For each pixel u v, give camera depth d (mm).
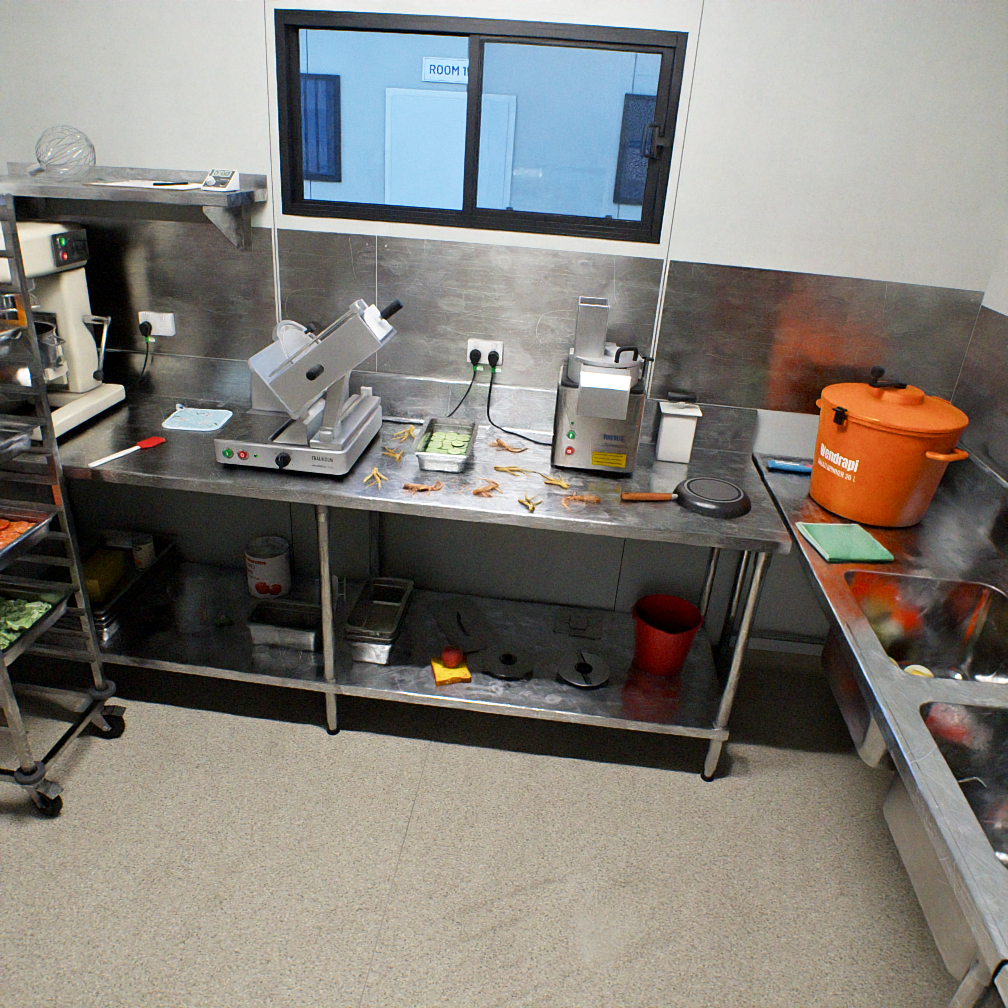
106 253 2493
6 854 1973
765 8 2013
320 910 1912
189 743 2398
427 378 2557
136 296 2548
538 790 2329
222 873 1985
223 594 2782
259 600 2590
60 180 2273
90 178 2389
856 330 2356
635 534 2017
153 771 2281
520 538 2799
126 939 1795
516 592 2901
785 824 2262
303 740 2450
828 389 2198
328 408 2073
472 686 2417
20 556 2136
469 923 1910
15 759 2274
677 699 2424
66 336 2379
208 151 2323
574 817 2243
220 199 2093
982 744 1468
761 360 2428
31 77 2274
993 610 1857
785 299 2339
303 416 2098
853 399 2091
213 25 2167
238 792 2237
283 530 2890
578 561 2816
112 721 2361
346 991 1729
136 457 2188
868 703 1454
